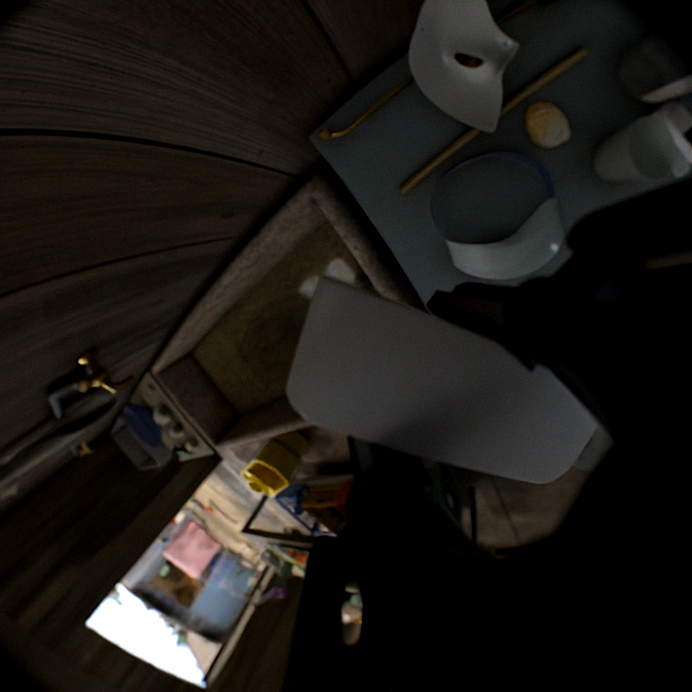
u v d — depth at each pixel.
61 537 1.241
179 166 0.241
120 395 1.096
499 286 0.057
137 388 1.209
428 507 0.053
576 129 0.190
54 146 0.112
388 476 0.056
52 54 0.059
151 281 0.437
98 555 1.393
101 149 0.149
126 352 0.674
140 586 3.812
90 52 0.076
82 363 0.453
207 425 1.124
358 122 0.280
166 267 0.430
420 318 0.055
